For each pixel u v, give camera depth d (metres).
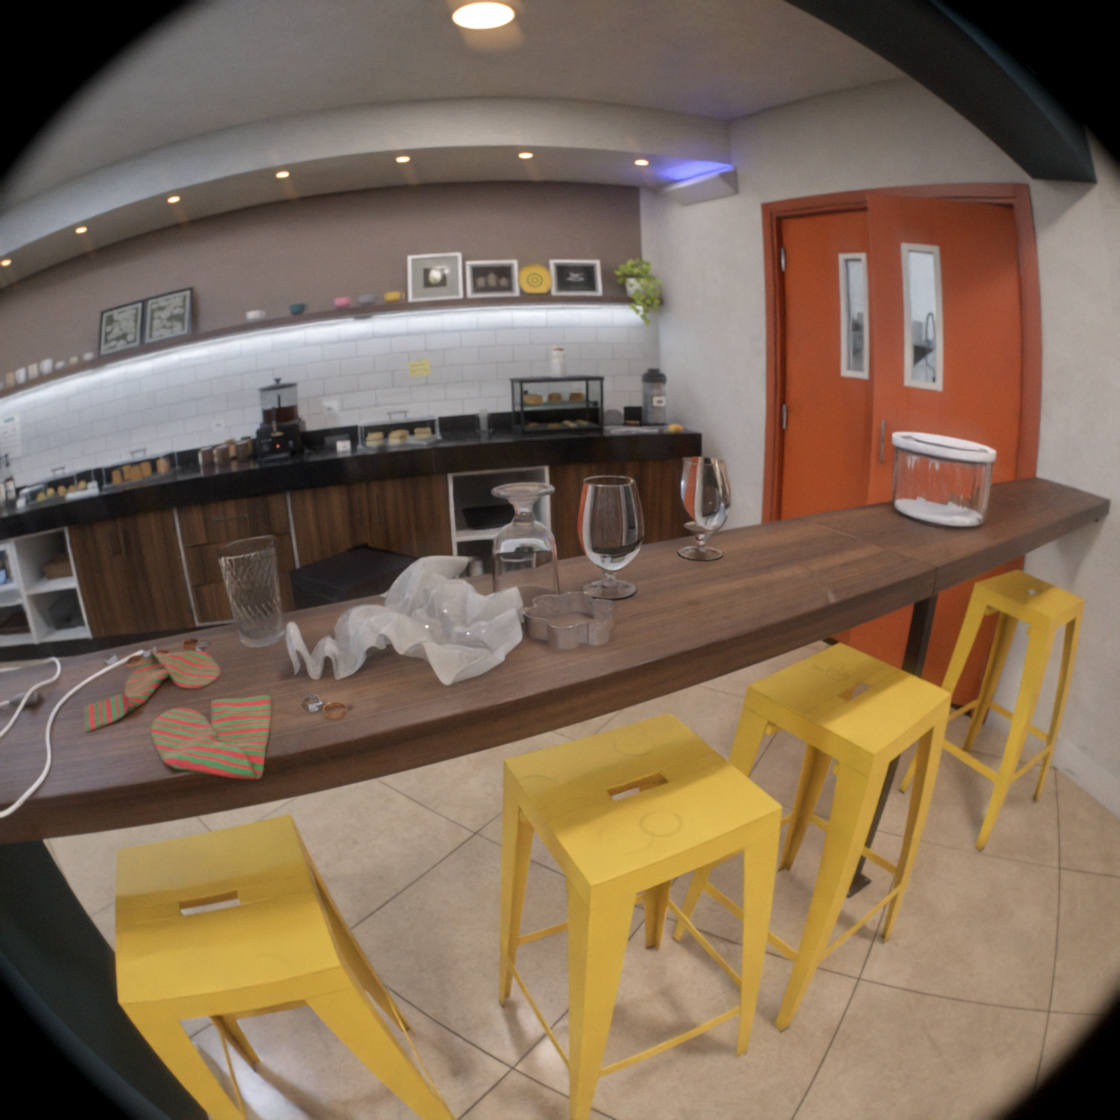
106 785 0.426
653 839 0.777
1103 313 1.354
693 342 3.446
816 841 1.716
